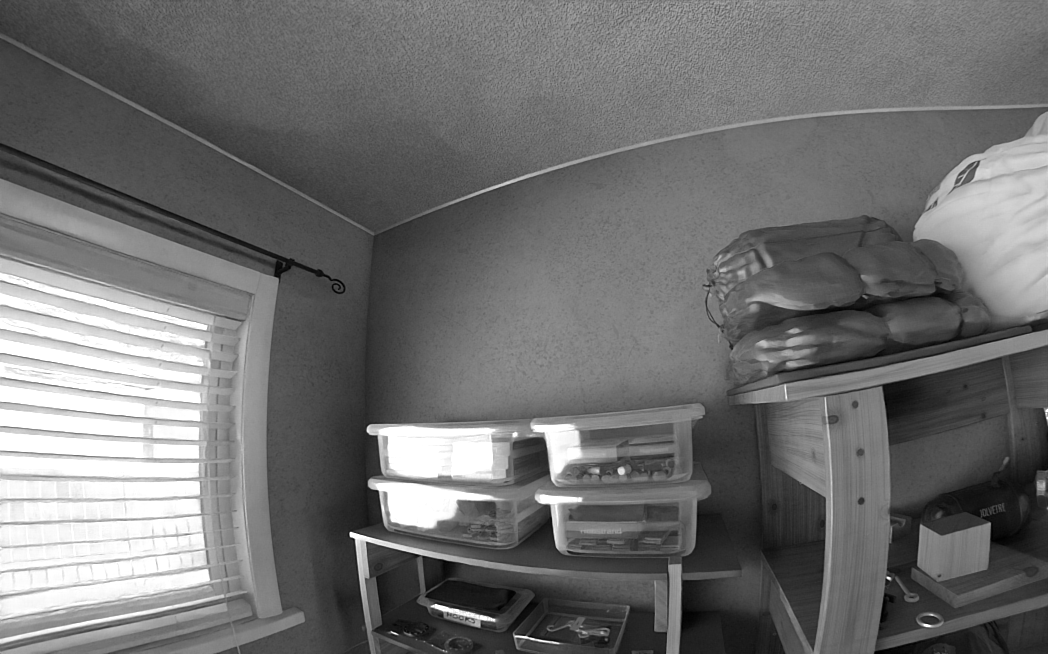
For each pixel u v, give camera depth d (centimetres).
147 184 51.6
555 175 96.6
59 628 21.8
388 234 121.5
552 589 75.2
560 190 94.9
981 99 39.1
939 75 39.8
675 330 75.8
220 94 53.3
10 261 25.6
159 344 57.1
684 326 75.1
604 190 89.3
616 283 83.6
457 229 107.7
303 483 84.2
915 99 49.8
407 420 102.0
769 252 51.7
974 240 26.3
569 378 84.2
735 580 59.2
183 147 59.1
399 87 64.9
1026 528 20.1
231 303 72.9
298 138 73.5
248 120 63.2
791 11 41.3
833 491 26.8
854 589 22.9
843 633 21.8
